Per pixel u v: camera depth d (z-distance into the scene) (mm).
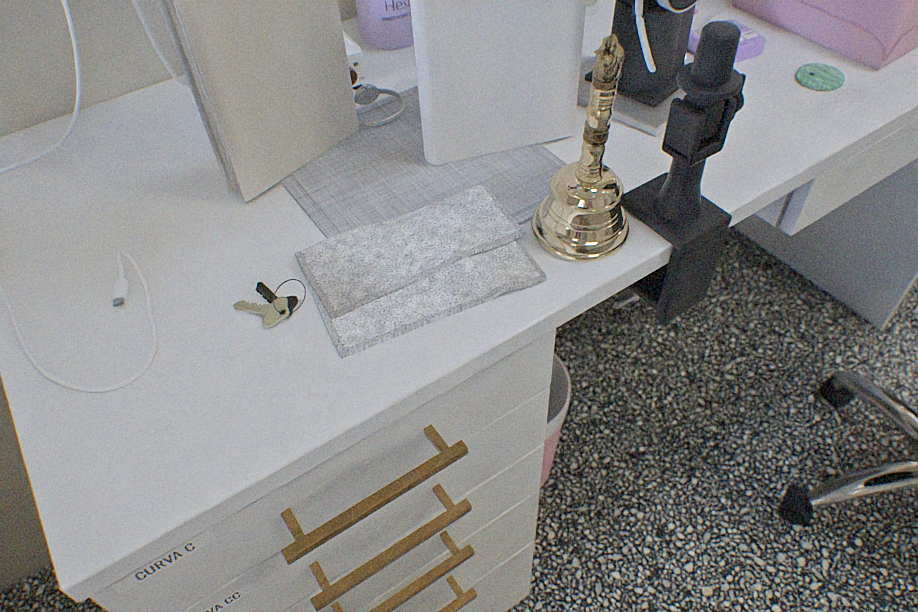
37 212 648
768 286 1580
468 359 517
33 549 1156
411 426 552
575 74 642
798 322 1507
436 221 597
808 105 724
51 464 468
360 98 732
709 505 1234
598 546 1192
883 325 1477
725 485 1258
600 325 1520
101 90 771
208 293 570
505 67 613
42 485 458
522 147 684
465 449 550
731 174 651
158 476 460
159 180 674
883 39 740
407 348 525
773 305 1541
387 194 642
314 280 566
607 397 1394
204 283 578
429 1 549
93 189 669
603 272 571
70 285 582
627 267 575
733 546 1183
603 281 565
